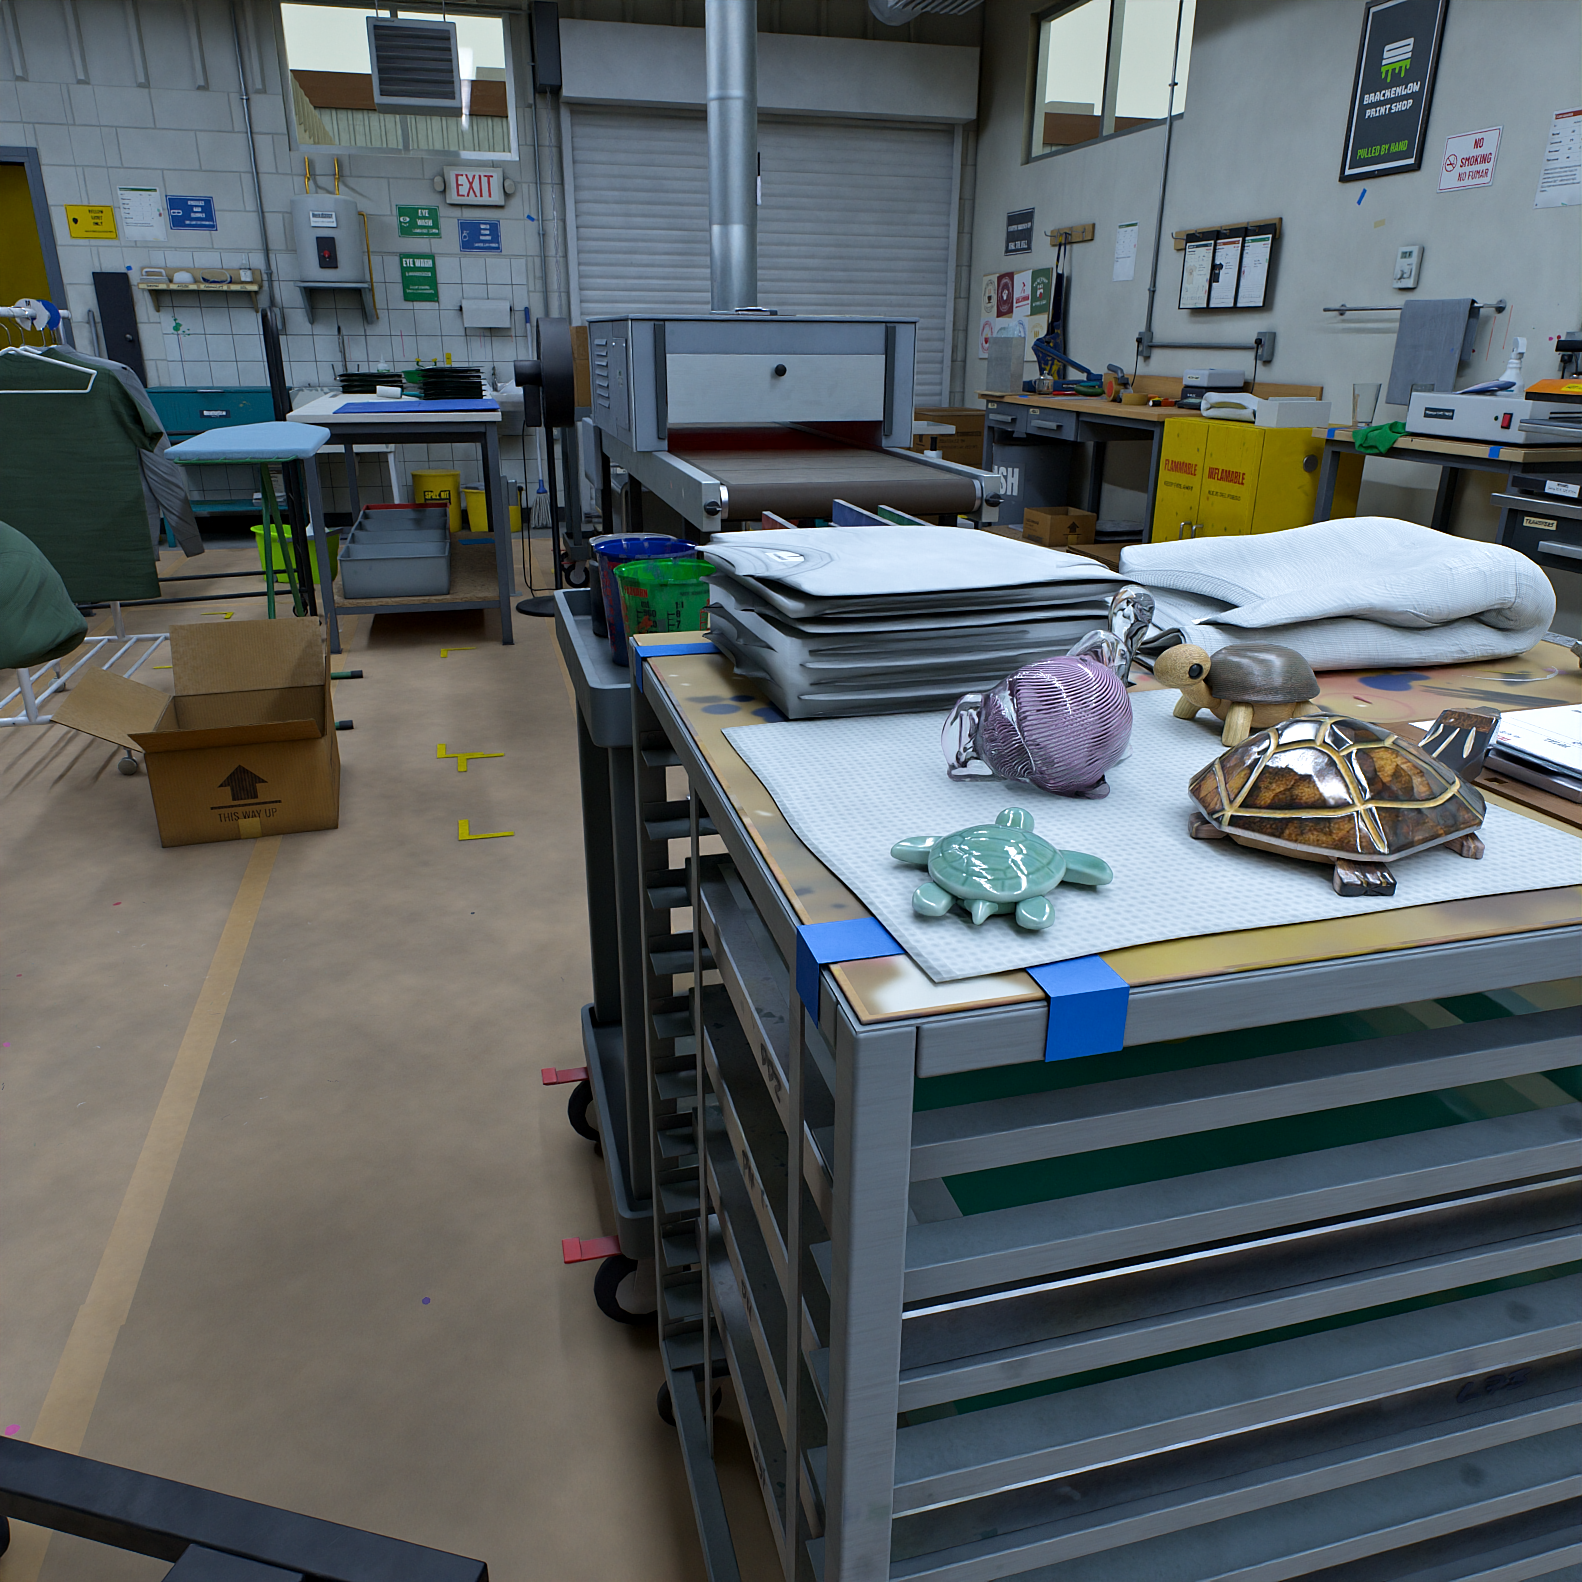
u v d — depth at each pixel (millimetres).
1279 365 5146
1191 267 5586
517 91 7065
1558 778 708
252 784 2934
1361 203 4606
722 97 3561
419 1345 1493
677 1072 1224
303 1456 1345
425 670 4465
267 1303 1556
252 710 3354
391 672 4435
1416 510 4472
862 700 842
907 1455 648
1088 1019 500
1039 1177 755
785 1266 835
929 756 768
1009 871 544
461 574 5184
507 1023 2189
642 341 3265
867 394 3467
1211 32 5397
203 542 7119
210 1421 1387
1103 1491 689
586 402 5612
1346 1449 734
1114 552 5591
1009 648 862
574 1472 1328
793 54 7106
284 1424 1384
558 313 7460
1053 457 6670
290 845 2939
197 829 2928
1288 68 4934
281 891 2698
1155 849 630
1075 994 493
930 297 8060
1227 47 5298
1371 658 956
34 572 1711
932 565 885
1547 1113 707
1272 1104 585
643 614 1216
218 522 7448
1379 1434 739
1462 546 1011
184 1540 1083
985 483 2872
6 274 10597
